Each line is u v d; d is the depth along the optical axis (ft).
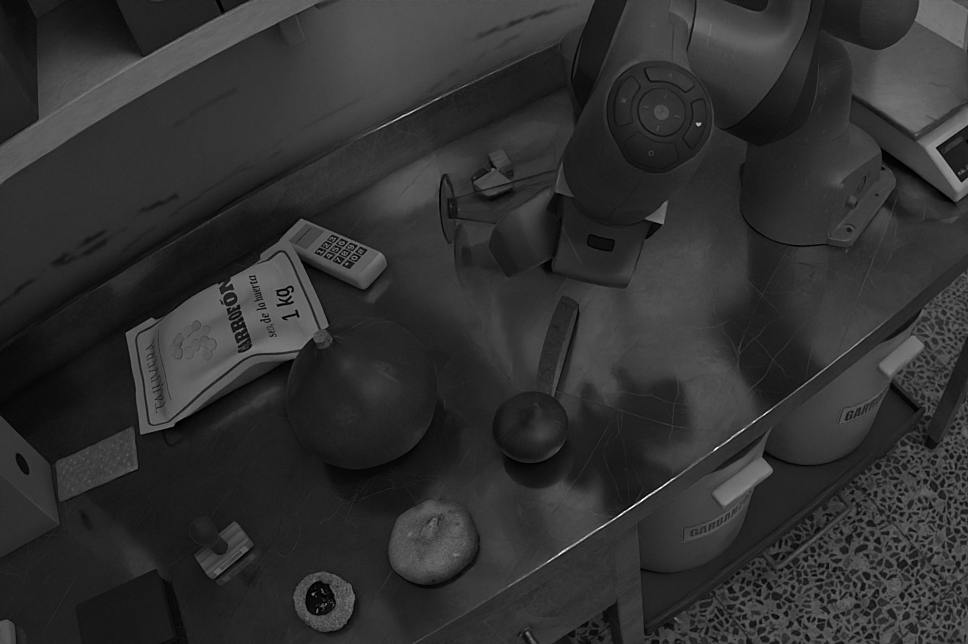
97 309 3.292
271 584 2.495
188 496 2.774
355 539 2.552
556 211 2.168
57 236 3.085
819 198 2.810
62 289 3.250
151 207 3.266
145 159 3.112
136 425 3.037
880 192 3.027
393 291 3.222
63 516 2.811
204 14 1.949
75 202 3.043
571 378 2.796
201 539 2.415
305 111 3.386
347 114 3.508
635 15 1.714
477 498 2.570
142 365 3.168
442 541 2.444
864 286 2.788
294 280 3.265
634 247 2.057
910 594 4.577
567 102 3.805
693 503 3.836
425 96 3.660
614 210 1.942
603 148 1.657
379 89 3.510
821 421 4.437
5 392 3.254
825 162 2.715
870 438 4.926
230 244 3.479
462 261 3.253
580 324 2.938
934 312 5.914
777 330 2.749
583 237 2.051
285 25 2.993
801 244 2.963
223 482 2.787
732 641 4.698
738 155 3.355
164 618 2.404
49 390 3.268
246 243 3.522
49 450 3.042
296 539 2.589
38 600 2.578
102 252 3.260
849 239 2.900
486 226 3.355
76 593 2.577
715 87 1.772
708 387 2.662
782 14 1.730
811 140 2.638
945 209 2.942
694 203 3.218
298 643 2.345
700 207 3.197
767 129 1.821
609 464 2.556
